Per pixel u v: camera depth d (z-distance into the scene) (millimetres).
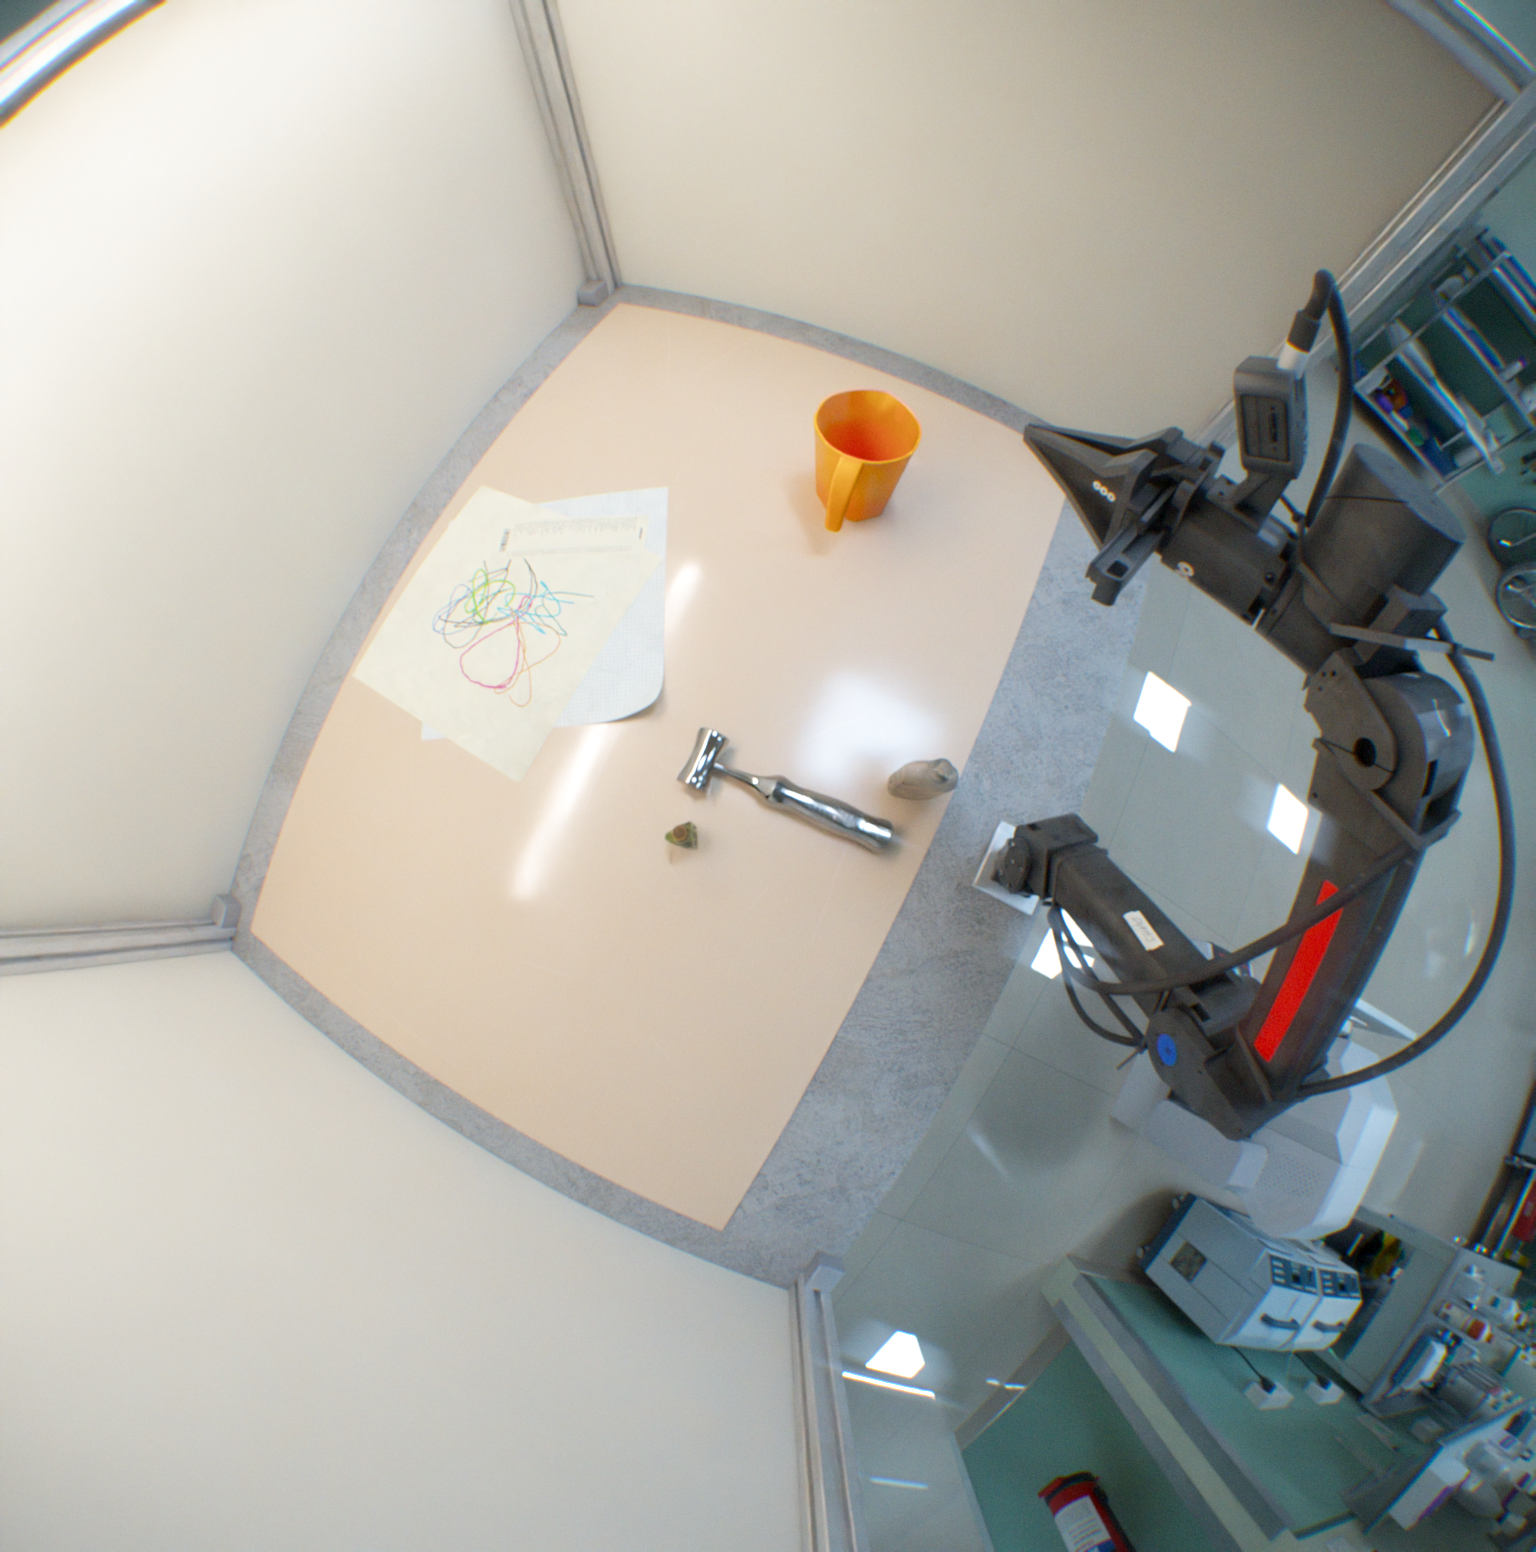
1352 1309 847
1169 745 1560
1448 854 1519
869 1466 1404
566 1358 389
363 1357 274
